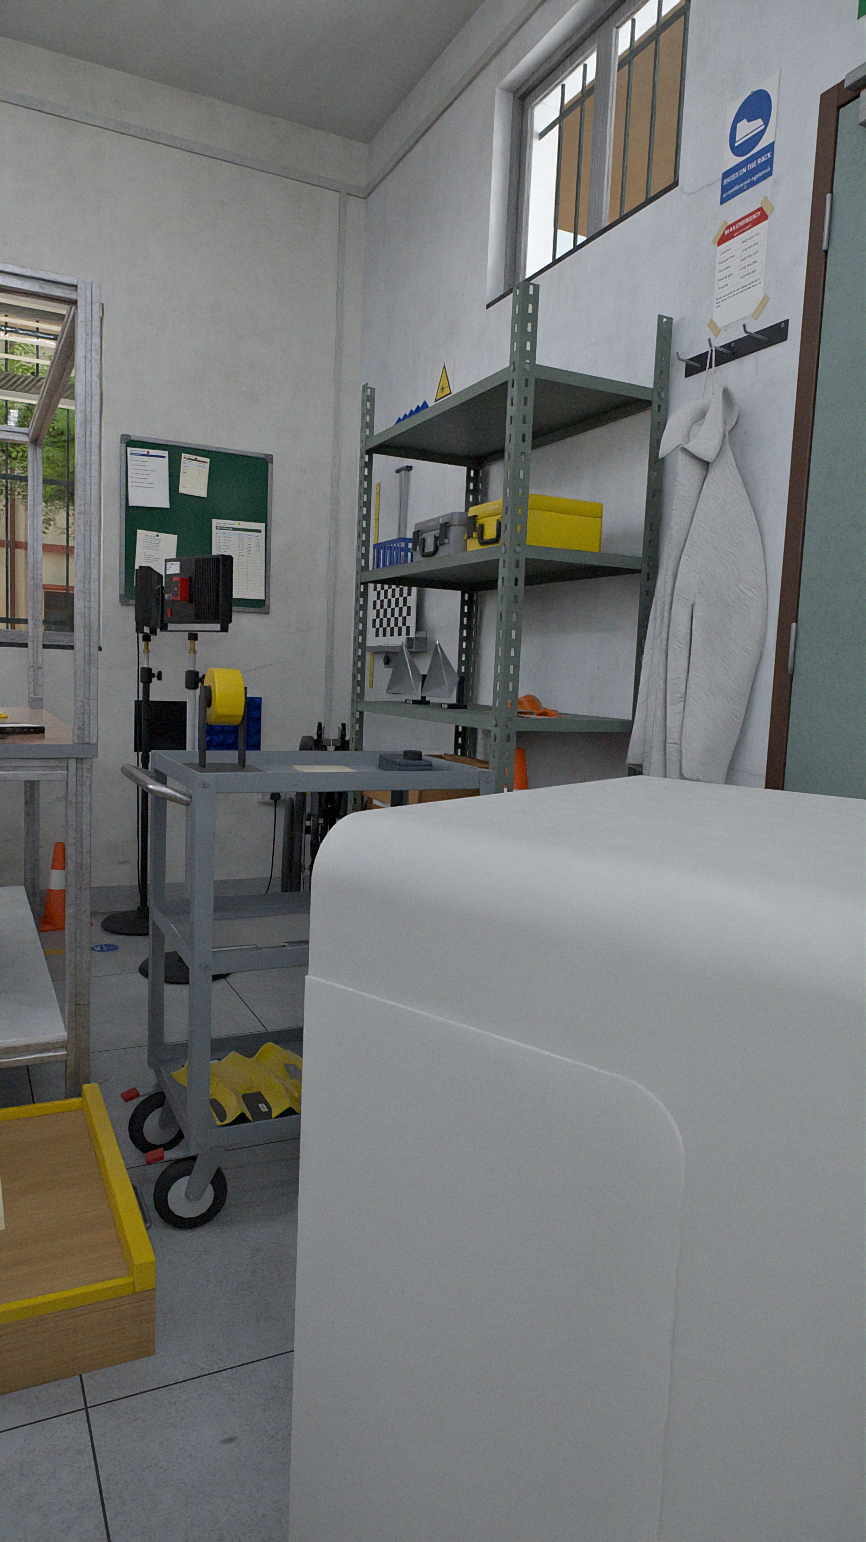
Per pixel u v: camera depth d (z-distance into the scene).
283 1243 1.644
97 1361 1.331
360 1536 0.642
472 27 3.072
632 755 2.175
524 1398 0.551
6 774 1.814
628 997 0.500
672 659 2.034
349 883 0.620
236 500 3.779
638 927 0.498
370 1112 0.614
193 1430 1.236
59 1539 1.075
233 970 1.600
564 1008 0.525
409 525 3.529
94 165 3.439
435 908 0.577
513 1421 0.557
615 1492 0.517
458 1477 0.586
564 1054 0.526
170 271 3.589
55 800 3.626
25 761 1.826
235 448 3.764
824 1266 0.445
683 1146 0.485
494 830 0.613
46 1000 2.094
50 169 3.381
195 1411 1.267
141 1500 1.130
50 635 3.641
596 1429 0.523
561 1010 0.526
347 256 3.868
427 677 2.611
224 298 3.683
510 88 2.947
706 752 1.995
